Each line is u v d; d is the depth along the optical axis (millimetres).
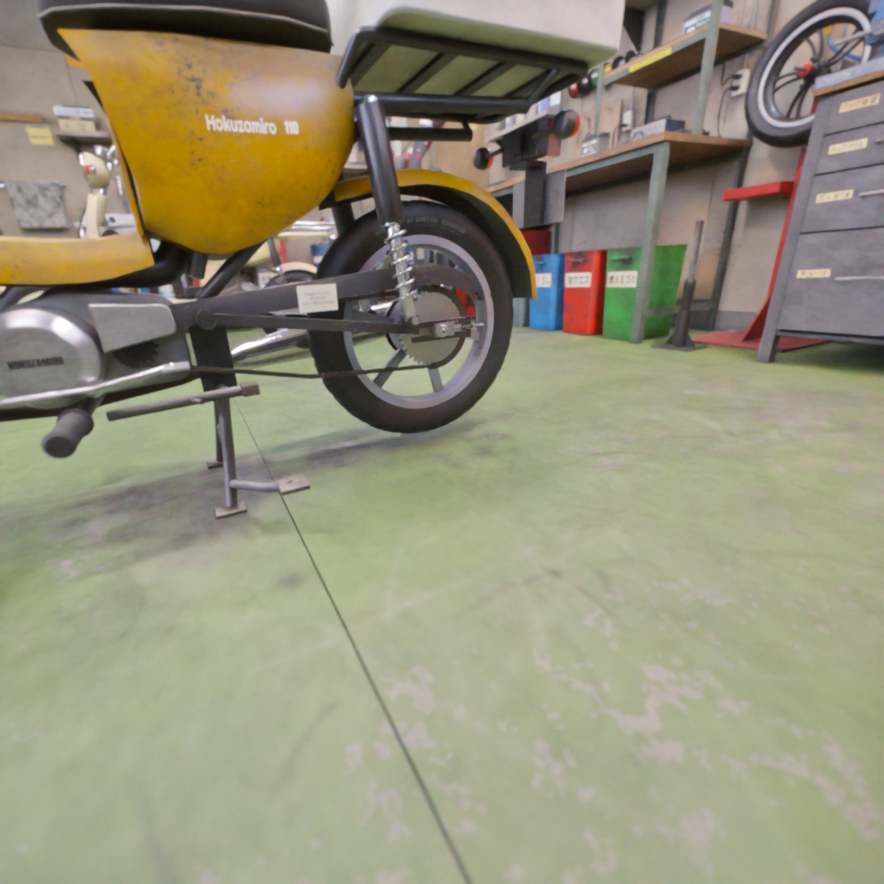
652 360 1743
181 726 414
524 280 1067
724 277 2217
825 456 863
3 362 587
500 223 998
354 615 536
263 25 603
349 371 883
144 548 700
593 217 2816
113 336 653
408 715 411
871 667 429
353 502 801
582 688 427
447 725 400
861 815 319
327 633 511
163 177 623
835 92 1293
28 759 393
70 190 3236
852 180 1288
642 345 2049
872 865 293
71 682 468
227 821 339
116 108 582
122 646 511
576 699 416
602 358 1833
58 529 772
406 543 671
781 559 586
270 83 634
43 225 3162
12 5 2839
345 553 656
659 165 1819
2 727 424
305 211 726
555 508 741
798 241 1429
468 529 697
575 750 373
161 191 629
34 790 368
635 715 398
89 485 939
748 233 2085
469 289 921
